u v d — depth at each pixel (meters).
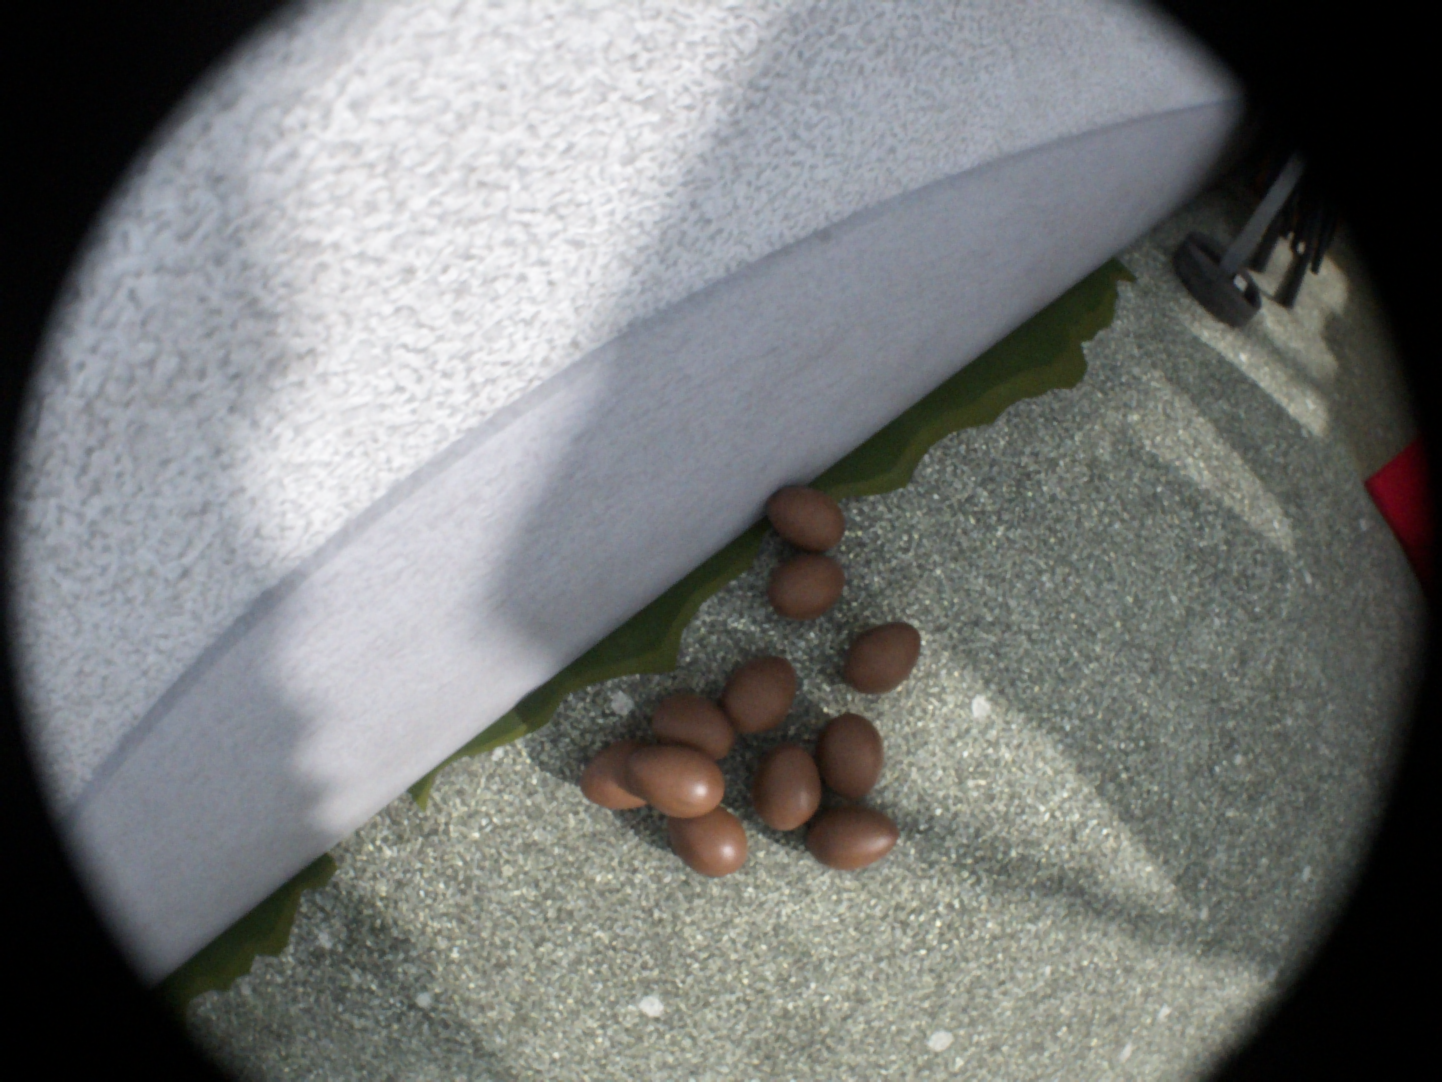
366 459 0.236
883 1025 0.483
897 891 0.534
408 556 0.292
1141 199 0.701
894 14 0.200
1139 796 0.564
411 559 0.295
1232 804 0.556
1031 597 0.640
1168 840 0.545
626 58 0.162
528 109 0.158
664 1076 0.459
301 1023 0.436
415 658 0.374
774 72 0.204
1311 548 0.688
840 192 0.307
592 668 0.597
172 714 0.220
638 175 0.215
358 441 0.225
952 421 0.711
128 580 0.166
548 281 0.233
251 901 0.462
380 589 0.294
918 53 0.233
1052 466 0.700
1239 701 0.602
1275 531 0.693
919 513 0.668
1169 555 0.667
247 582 0.227
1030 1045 0.466
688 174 0.231
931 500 0.675
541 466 0.318
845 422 0.598
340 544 0.251
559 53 0.145
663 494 0.448
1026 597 0.640
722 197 0.256
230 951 0.452
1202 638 0.630
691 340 0.320
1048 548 0.661
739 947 0.512
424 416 0.243
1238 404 0.773
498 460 0.288
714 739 0.520
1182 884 0.524
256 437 0.182
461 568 0.336
